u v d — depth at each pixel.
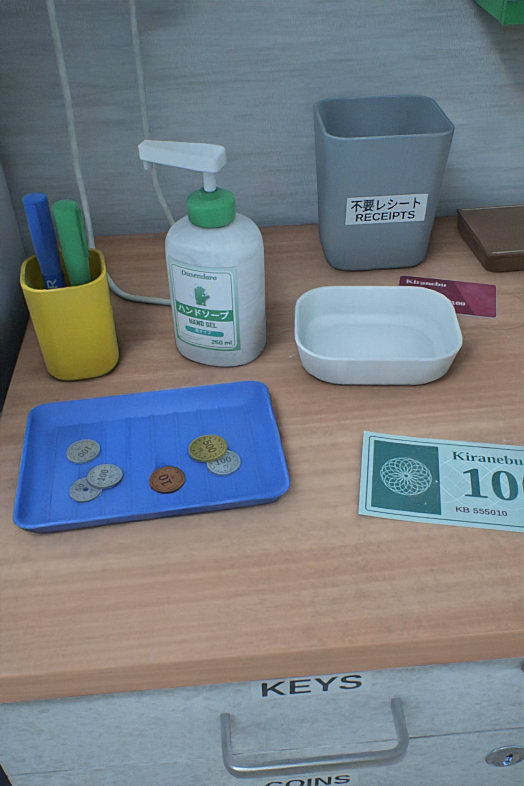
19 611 0.410
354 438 0.511
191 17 0.638
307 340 0.590
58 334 0.532
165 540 0.446
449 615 0.402
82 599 0.415
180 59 0.659
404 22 0.655
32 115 0.680
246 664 0.394
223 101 0.686
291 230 0.748
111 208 0.744
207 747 0.494
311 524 0.453
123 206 0.744
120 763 0.498
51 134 0.692
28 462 0.482
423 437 0.511
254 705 0.463
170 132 0.700
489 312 0.626
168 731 0.475
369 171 0.612
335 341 0.593
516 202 0.778
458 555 0.433
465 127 0.721
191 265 0.520
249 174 0.733
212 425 0.518
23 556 0.439
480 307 0.632
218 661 0.389
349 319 0.613
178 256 0.523
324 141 0.607
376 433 0.512
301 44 0.660
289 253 0.712
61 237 0.501
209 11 0.636
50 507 0.463
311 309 0.604
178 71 0.666
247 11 0.639
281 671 0.401
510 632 0.396
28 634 0.398
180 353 0.591
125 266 0.699
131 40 0.646
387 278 0.673
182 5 0.632
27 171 0.713
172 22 0.639
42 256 0.523
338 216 0.642
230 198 0.514
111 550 0.441
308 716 0.478
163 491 0.469
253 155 0.721
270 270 0.688
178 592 0.417
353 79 0.683
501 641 0.400
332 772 0.535
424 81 0.690
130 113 0.686
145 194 0.738
